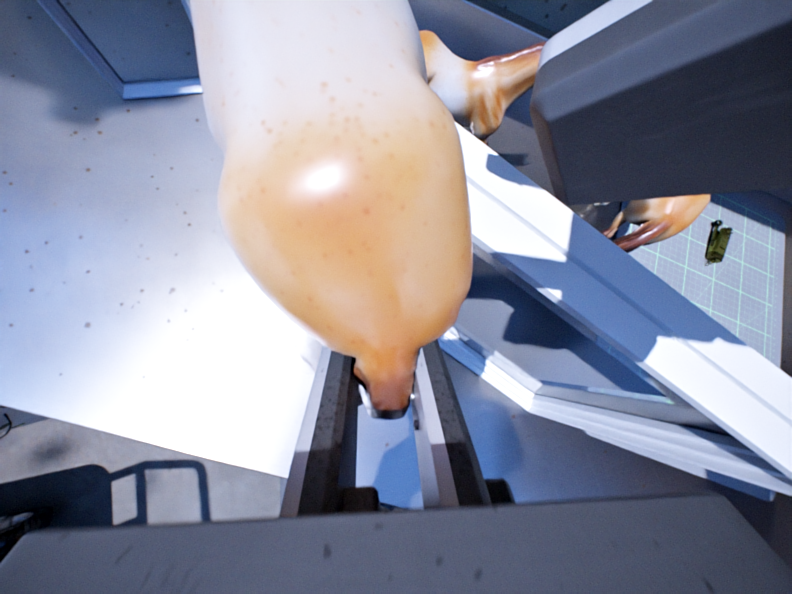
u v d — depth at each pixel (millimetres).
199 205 309
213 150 321
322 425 58
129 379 270
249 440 278
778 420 125
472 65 246
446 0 348
